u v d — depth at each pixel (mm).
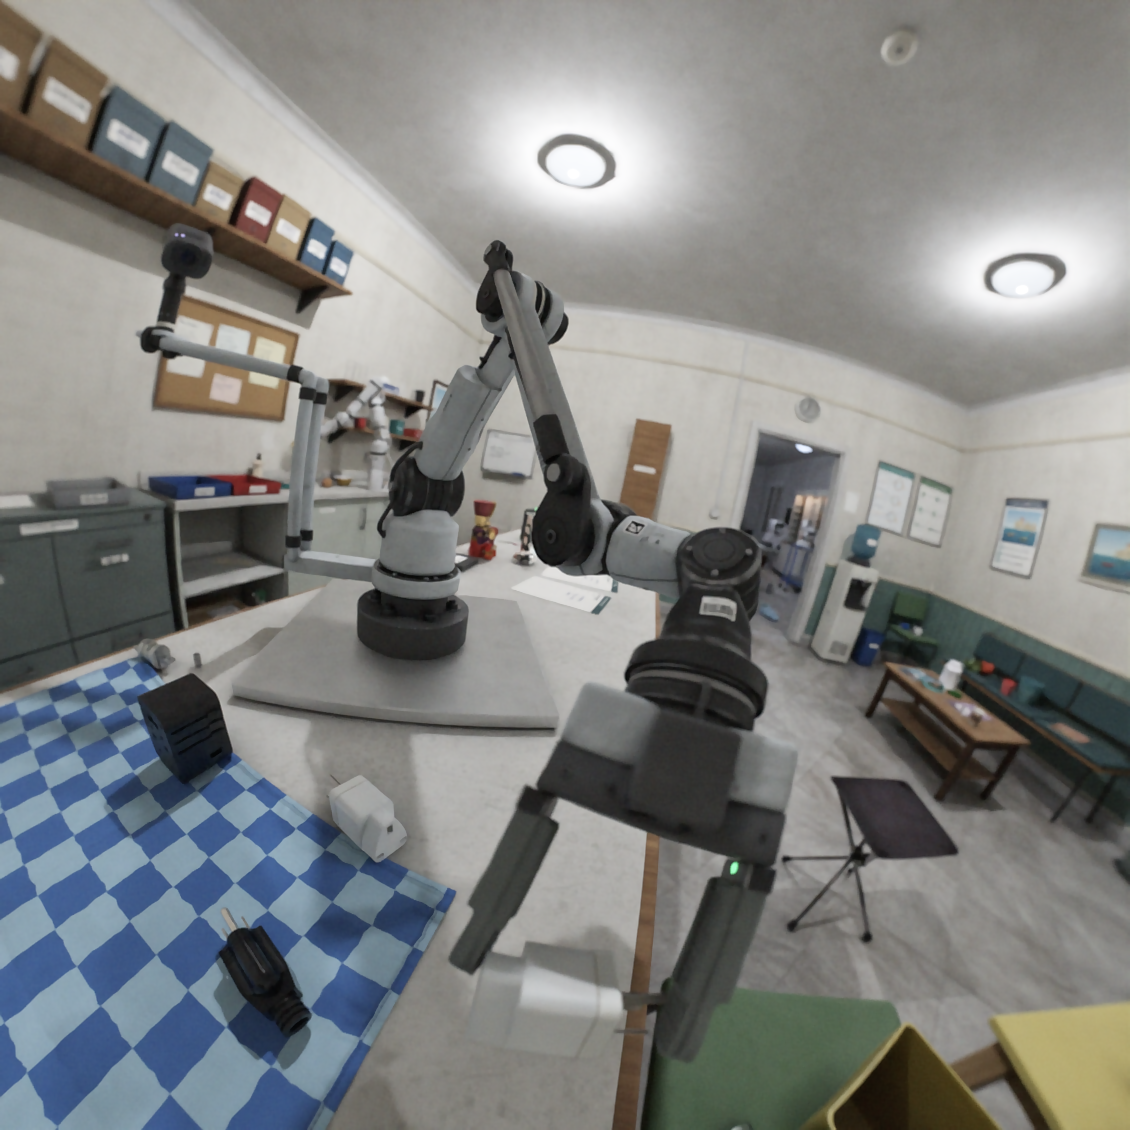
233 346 1330
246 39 509
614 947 160
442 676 414
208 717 196
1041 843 786
